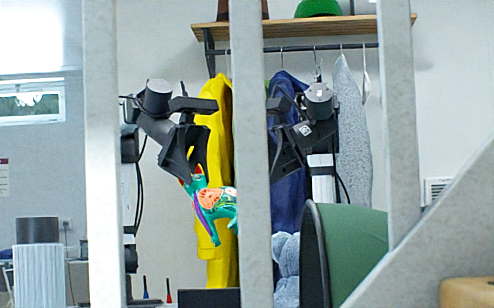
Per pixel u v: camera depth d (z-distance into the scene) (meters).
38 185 8.105
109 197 0.776
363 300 0.752
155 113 2.375
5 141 8.142
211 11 4.236
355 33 4.169
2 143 8.143
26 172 8.117
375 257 1.082
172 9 4.244
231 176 3.852
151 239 4.183
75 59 7.630
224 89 3.858
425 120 4.163
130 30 4.247
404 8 0.776
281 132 2.323
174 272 4.169
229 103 3.939
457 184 0.755
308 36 4.198
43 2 5.758
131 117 2.439
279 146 2.334
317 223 1.114
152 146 4.209
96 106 0.782
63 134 8.123
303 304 1.408
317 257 1.381
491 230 0.751
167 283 3.870
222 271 3.721
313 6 4.001
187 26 4.236
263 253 0.768
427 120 4.162
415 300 0.750
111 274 0.772
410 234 0.755
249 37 0.780
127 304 2.669
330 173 2.669
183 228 4.180
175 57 4.230
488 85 4.160
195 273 4.165
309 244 1.363
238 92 0.777
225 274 3.724
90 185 0.778
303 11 4.017
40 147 8.125
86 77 0.784
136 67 4.235
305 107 2.438
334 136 2.695
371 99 4.179
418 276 0.751
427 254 0.752
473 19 4.182
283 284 2.100
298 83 3.800
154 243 4.181
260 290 0.766
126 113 2.499
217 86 3.758
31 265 2.323
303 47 3.919
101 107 0.781
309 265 1.388
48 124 8.135
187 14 4.240
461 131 4.153
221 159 3.752
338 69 3.829
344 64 3.828
